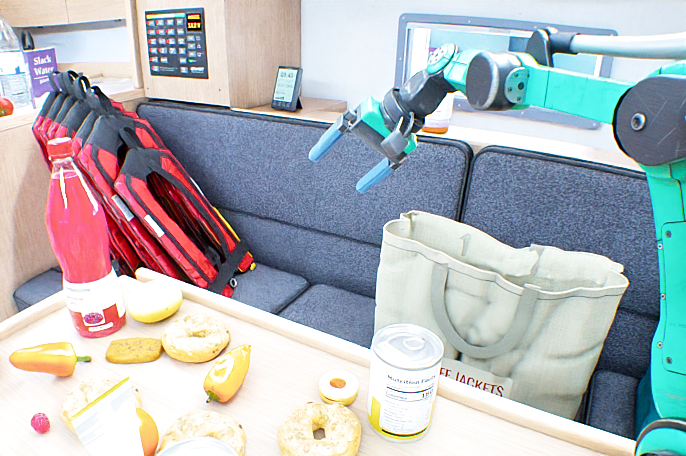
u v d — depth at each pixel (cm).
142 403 57.1
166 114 147.2
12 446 49.8
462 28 133.0
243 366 58.1
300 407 53.4
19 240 131.7
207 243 134.6
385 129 54.2
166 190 129.2
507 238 106.8
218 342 64.3
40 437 51.4
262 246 145.7
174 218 135.8
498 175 103.1
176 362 64.0
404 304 88.5
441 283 80.1
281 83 143.9
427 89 50.4
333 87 164.5
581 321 74.7
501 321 79.7
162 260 115.8
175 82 148.0
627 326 99.6
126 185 109.2
